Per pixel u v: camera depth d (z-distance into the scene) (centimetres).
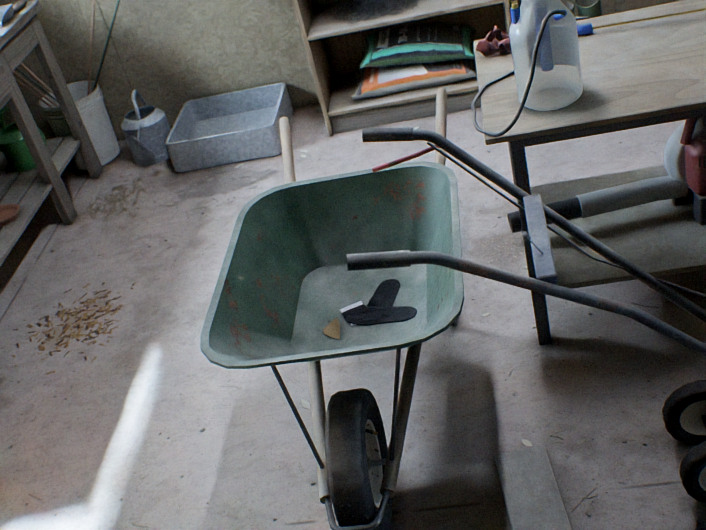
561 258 284.1
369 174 281.6
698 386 231.3
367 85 433.6
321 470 232.5
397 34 447.4
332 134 442.1
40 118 490.3
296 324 269.5
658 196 285.8
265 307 260.4
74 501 276.1
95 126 463.7
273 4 448.2
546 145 389.4
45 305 372.9
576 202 286.9
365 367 297.1
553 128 238.9
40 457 296.2
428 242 280.0
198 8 451.3
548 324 282.0
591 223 296.0
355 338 260.1
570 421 258.3
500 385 276.4
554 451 250.7
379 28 450.8
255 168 432.7
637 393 261.4
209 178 434.8
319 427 243.5
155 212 418.5
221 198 415.4
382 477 243.6
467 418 268.2
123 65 470.5
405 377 250.3
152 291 363.6
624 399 260.6
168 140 441.3
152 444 289.3
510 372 279.9
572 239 291.1
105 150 472.1
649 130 380.7
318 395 252.6
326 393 290.9
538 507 234.1
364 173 281.9
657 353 272.8
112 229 414.2
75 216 431.5
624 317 289.1
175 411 300.1
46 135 496.0
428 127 427.8
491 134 241.0
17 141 424.0
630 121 242.0
